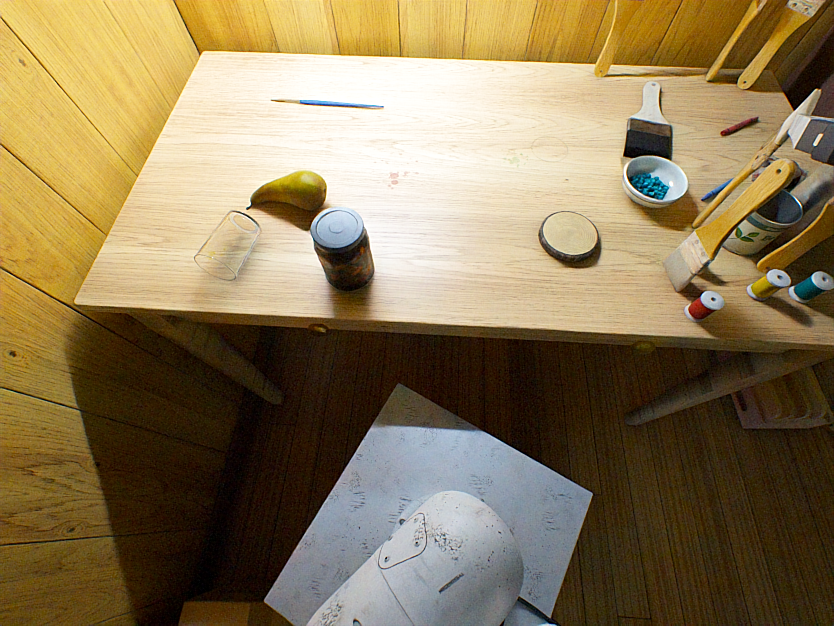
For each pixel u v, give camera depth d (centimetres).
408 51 86.0
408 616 25.6
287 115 75.8
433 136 73.1
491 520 29.2
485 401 125.1
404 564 27.6
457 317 56.4
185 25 84.6
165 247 61.9
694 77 80.9
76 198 60.7
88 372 64.5
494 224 63.9
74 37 59.0
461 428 61.5
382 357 131.8
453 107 76.8
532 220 64.2
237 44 86.8
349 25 82.0
